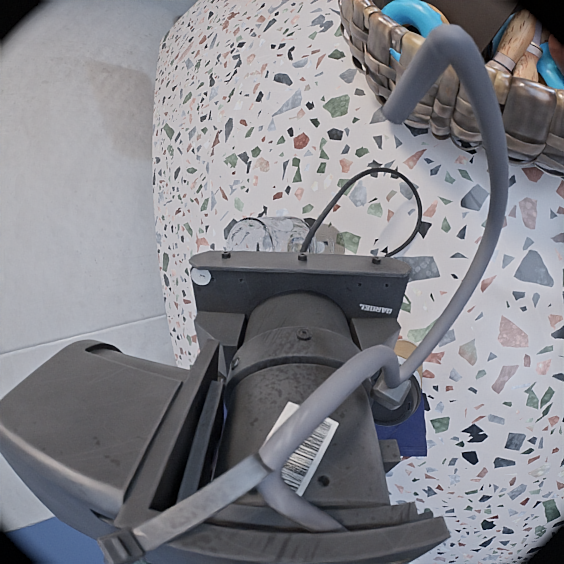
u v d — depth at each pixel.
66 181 0.486
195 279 0.127
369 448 0.061
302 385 0.075
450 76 0.117
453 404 0.245
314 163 0.316
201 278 0.127
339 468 0.051
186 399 0.061
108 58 0.510
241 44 0.353
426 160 0.232
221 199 0.435
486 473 0.211
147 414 0.051
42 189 0.435
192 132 0.467
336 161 0.297
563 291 0.156
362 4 0.124
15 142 0.349
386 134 0.252
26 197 0.401
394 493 0.301
